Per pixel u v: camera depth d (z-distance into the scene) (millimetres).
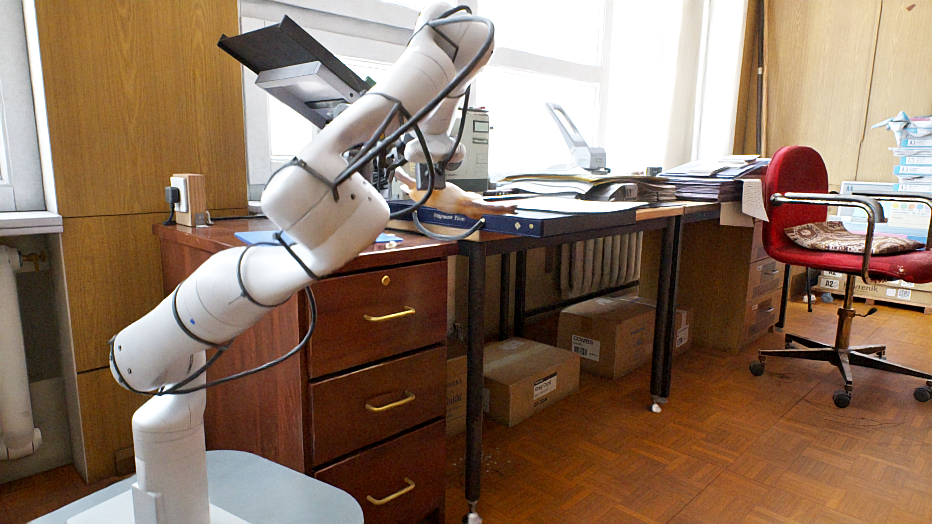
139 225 1560
